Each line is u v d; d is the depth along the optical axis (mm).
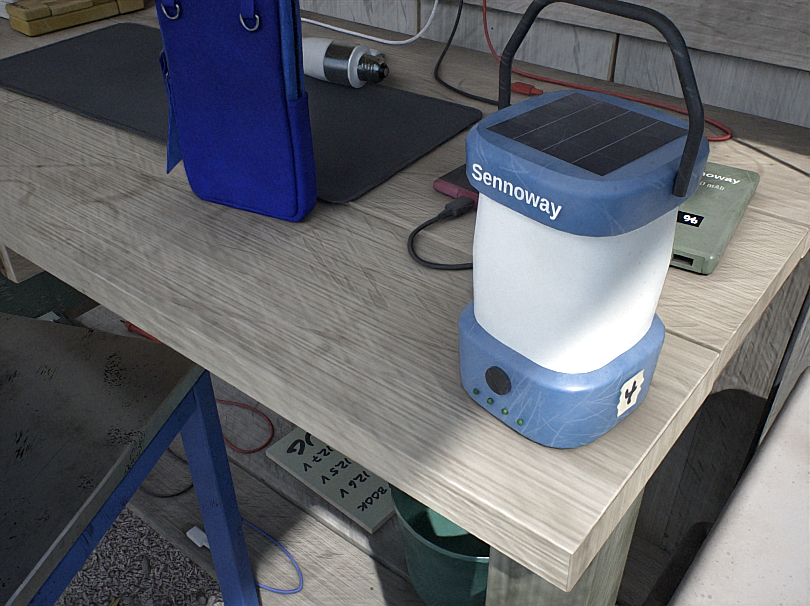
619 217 317
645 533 1137
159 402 558
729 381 833
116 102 783
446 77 840
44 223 597
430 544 834
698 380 444
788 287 741
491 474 389
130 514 1483
